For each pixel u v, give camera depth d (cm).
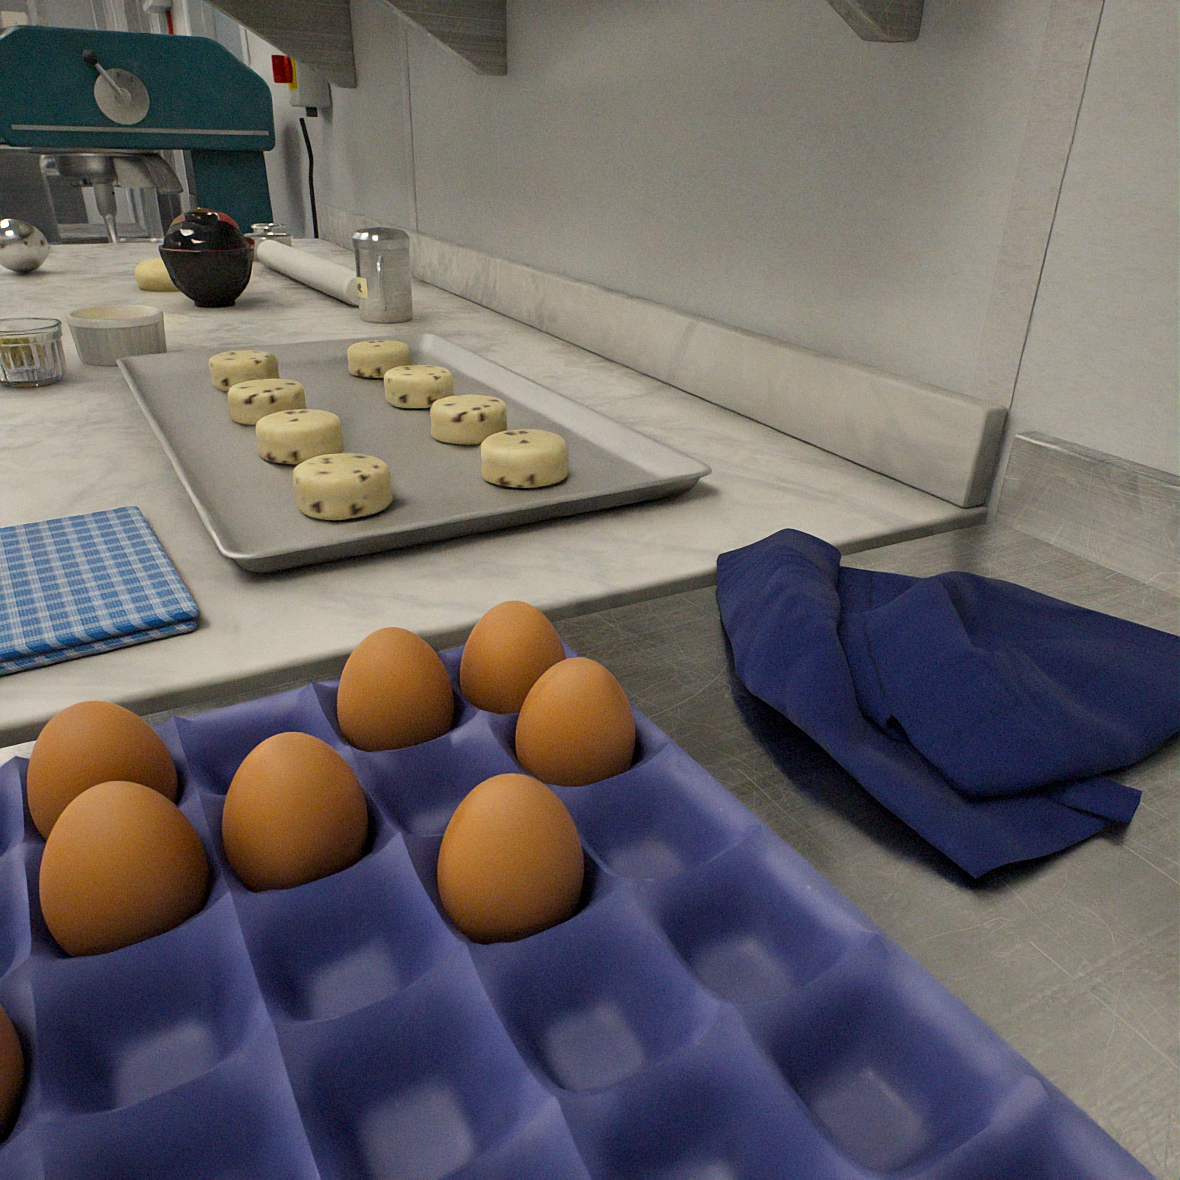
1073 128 54.2
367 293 116.4
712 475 68.5
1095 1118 24.0
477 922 25.9
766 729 39.3
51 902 24.9
